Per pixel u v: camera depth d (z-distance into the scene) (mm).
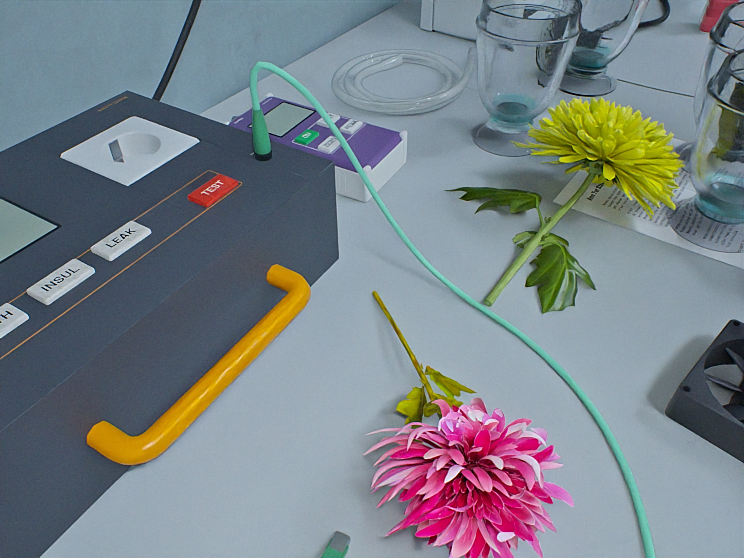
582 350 403
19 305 309
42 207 370
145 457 294
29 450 272
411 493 272
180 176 395
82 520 320
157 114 456
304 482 334
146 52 575
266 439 354
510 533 252
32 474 279
